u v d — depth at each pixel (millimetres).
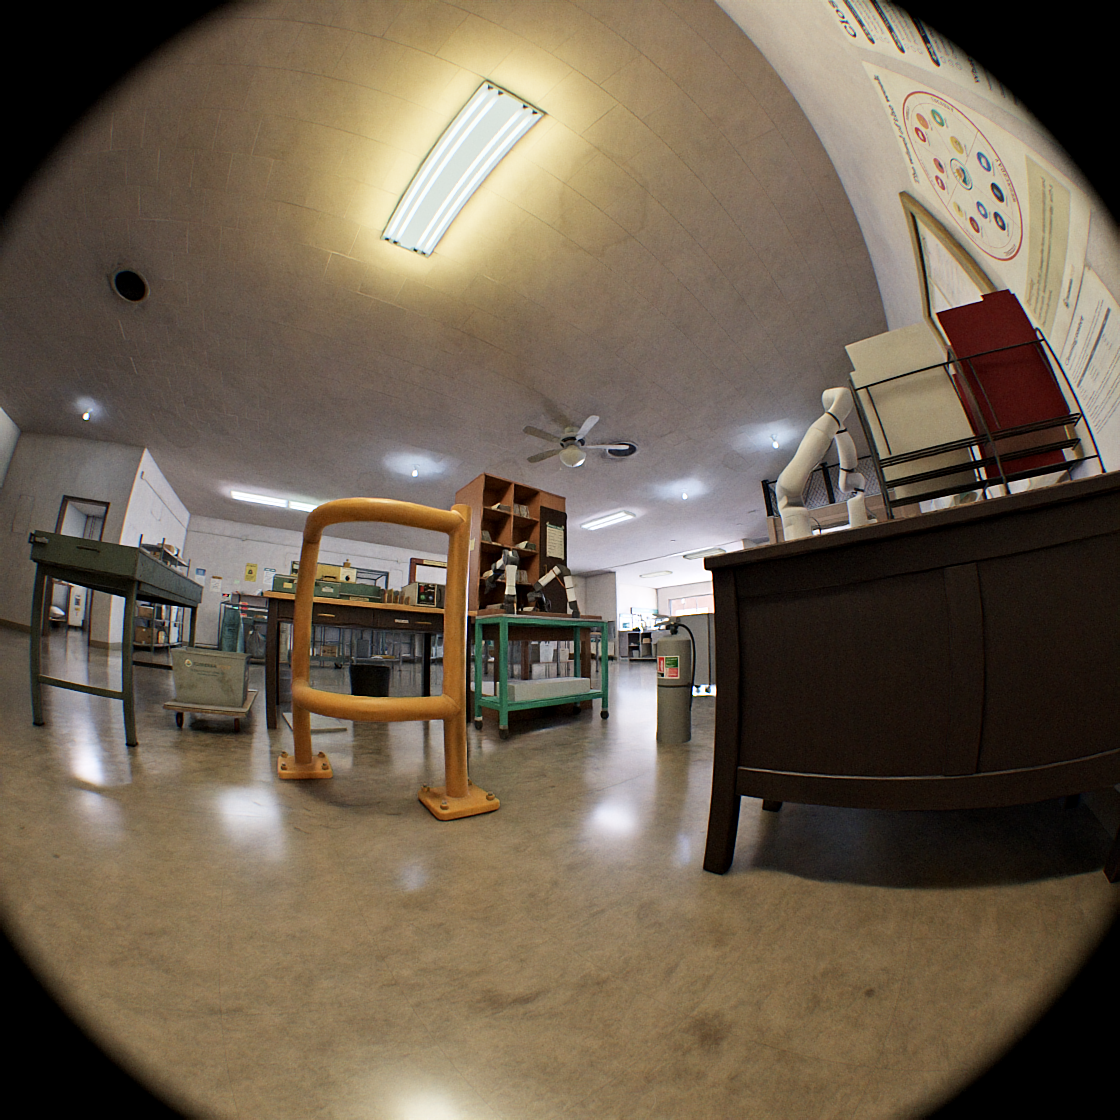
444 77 604
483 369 3116
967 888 228
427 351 2804
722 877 626
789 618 671
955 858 331
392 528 7860
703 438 4252
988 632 342
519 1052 204
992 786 261
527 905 585
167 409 2581
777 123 699
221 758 1031
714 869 652
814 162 854
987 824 354
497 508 3167
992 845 279
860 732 511
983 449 410
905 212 530
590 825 986
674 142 1008
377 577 9021
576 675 2934
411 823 928
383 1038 187
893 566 505
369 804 1009
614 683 5104
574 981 359
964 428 394
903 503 579
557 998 319
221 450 3776
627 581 14958
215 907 309
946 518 409
